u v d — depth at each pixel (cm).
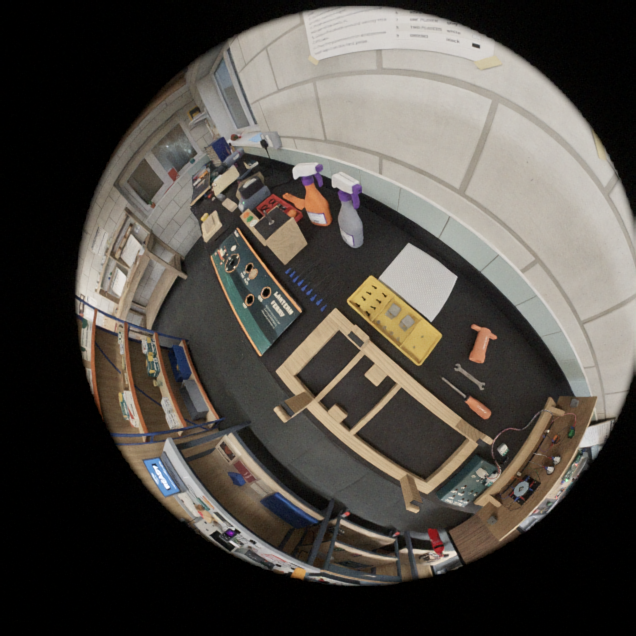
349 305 44.1
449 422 30.5
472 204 27.7
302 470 91.6
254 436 102.6
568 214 10.6
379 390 36.6
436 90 12.2
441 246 43.1
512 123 8.7
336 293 45.5
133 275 76.8
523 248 23.8
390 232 51.1
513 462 20.6
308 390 36.9
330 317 41.5
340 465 94.0
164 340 138.3
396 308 40.3
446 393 34.8
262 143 51.2
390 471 27.1
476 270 38.7
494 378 34.1
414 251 48.2
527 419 26.7
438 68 7.6
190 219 162.3
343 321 41.0
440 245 43.2
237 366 126.1
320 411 34.0
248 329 41.4
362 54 9.3
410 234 49.5
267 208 59.8
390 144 29.3
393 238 50.3
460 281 44.2
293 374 37.3
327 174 54.0
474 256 36.7
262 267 47.8
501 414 29.9
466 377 35.5
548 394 27.5
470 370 35.9
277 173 71.6
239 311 43.4
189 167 107.0
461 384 35.0
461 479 21.9
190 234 176.6
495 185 20.3
